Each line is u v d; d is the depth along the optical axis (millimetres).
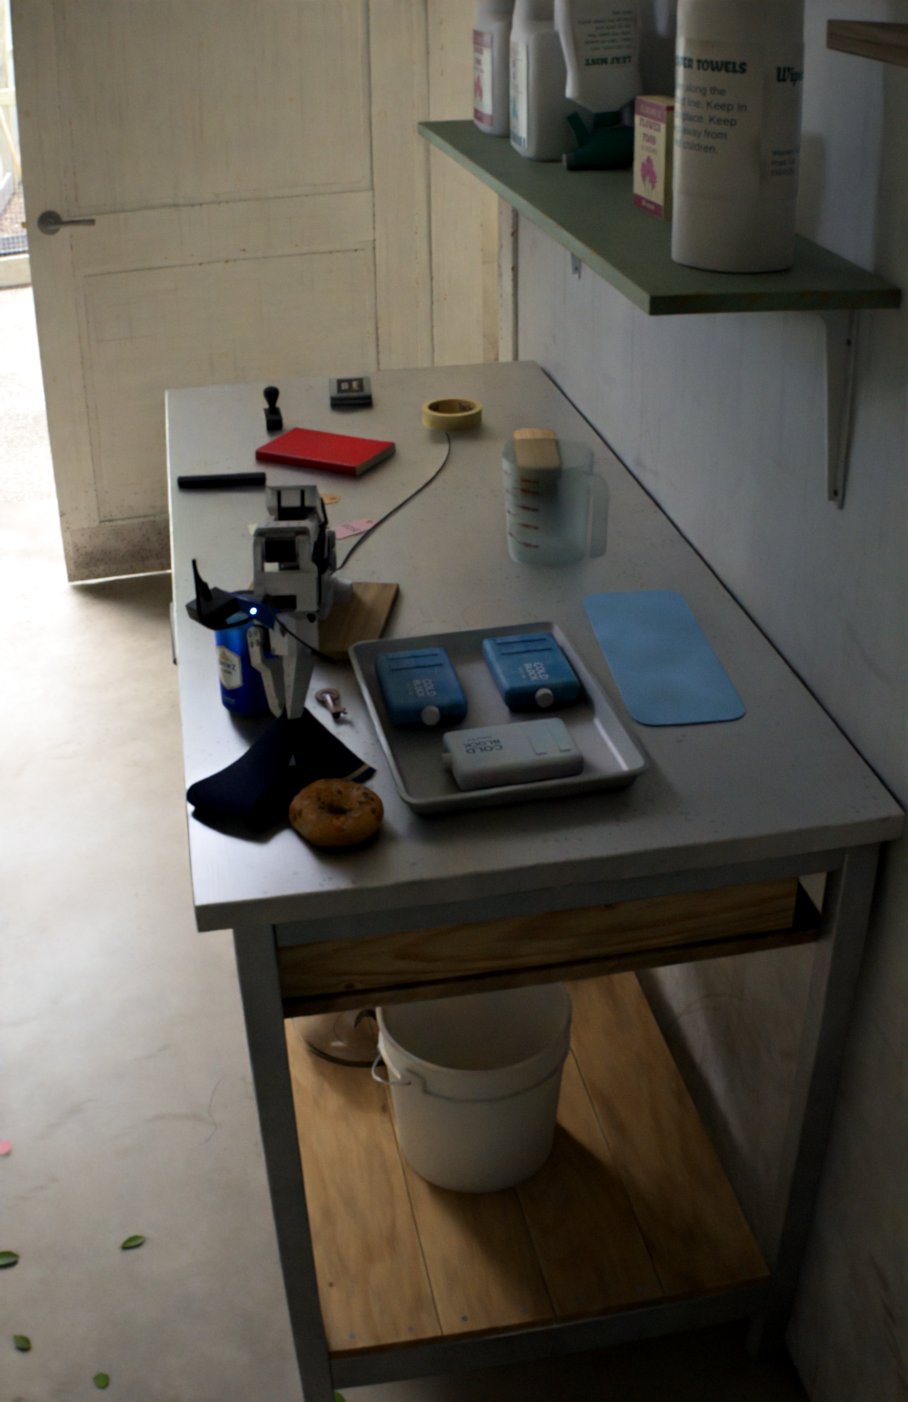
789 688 1583
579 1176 1894
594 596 1778
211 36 3361
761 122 1235
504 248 2778
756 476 1689
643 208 1567
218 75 3413
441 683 1539
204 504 2060
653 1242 1792
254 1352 1867
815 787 1413
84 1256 2004
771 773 1436
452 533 1954
